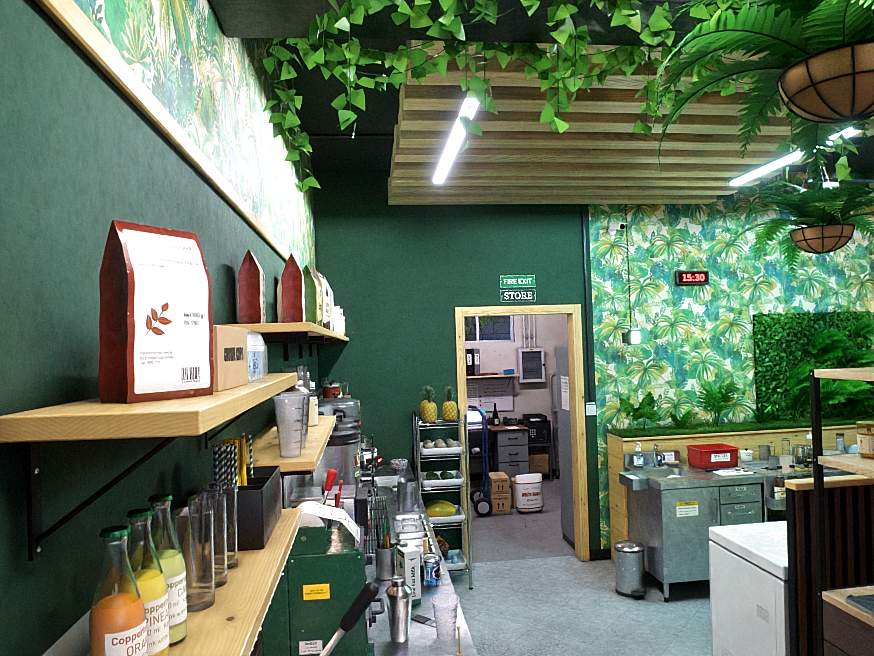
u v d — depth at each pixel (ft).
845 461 7.059
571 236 17.267
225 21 5.759
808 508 8.185
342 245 16.581
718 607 10.208
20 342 2.340
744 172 13.929
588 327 17.177
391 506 12.156
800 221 8.743
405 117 10.135
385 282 16.672
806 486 8.144
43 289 2.523
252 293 6.077
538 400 27.996
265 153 8.485
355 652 5.510
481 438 25.353
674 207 17.624
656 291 17.482
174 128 4.176
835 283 18.095
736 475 14.439
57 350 2.627
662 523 13.982
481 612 13.970
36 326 2.460
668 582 13.949
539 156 12.338
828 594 7.277
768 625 8.880
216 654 2.658
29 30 2.438
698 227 17.683
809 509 8.166
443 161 12.043
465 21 5.924
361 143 14.491
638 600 14.285
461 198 15.967
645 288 17.450
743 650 9.506
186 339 2.706
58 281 2.651
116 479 2.321
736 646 9.695
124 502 3.295
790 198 9.085
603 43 6.443
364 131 13.681
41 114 2.530
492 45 6.485
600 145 11.718
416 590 7.505
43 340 2.512
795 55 4.180
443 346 16.783
